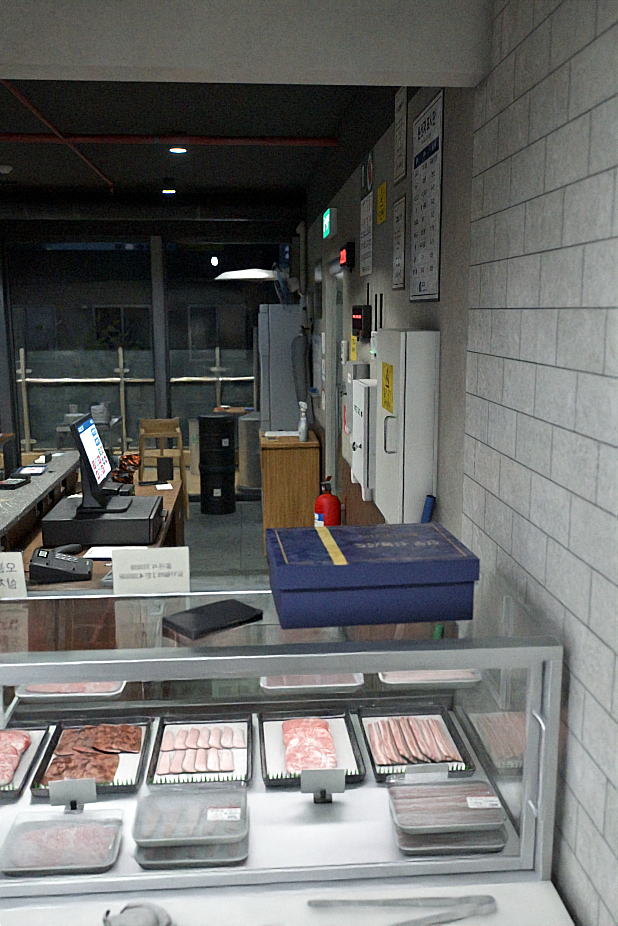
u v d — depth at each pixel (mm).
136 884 1465
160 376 7793
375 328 3400
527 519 1645
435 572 1474
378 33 1814
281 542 1587
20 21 1756
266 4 1787
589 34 1317
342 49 1814
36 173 6331
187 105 4246
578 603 1398
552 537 1512
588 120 1326
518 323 1680
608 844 1296
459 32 1827
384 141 3214
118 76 1866
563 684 1471
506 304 1755
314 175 6327
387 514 2613
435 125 2353
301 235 7070
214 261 7875
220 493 7620
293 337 7284
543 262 1535
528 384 1627
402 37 1819
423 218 2529
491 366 1869
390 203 3107
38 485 3630
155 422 7683
